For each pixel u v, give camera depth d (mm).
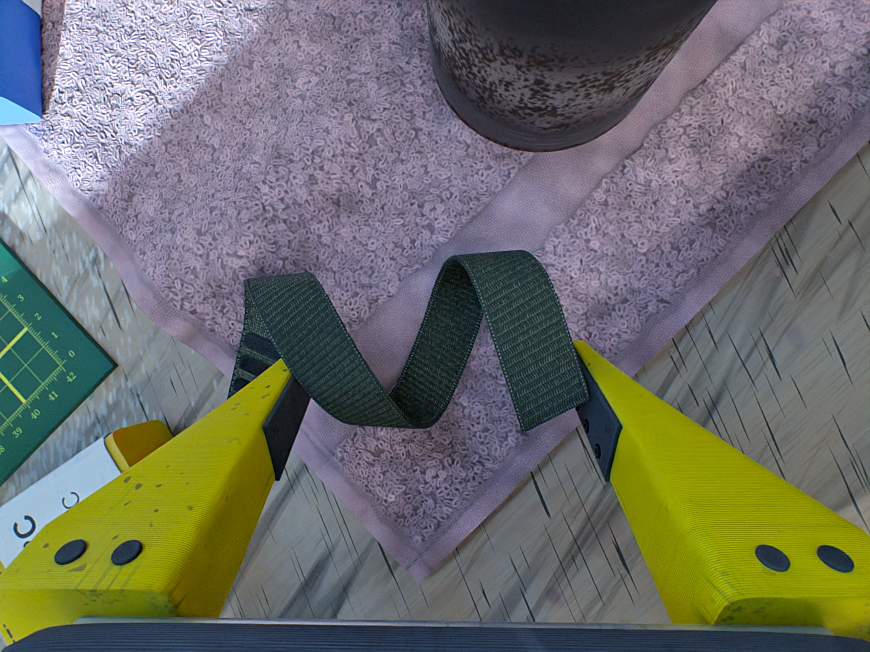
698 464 88
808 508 78
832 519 76
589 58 104
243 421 105
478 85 129
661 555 84
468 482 155
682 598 77
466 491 156
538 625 68
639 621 155
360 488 158
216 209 153
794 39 150
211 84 165
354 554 162
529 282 118
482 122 147
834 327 152
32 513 143
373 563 162
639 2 87
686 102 152
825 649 55
